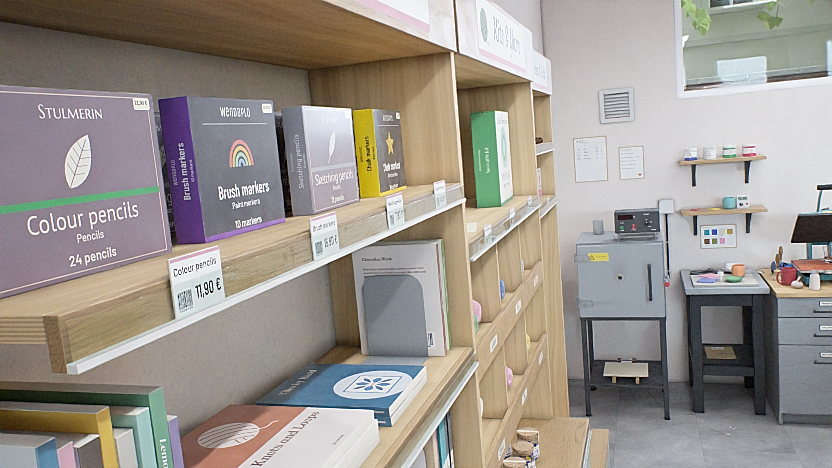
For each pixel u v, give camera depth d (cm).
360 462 88.6
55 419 49.6
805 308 392.8
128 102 59.8
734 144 454.1
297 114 88.1
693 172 455.4
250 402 112.5
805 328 394.3
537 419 235.0
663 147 467.6
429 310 129.8
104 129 57.0
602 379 445.9
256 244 64.9
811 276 393.7
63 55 79.0
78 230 54.1
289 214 93.8
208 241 69.5
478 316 164.7
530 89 219.8
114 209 57.7
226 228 72.5
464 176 230.6
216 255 55.0
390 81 131.7
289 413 95.6
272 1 72.8
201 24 81.8
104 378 82.8
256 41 97.2
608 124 476.2
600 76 473.1
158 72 94.4
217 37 91.4
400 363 127.9
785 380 401.8
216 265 54.9
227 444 87.1
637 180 475.9
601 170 481.8
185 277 51.2
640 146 471.6
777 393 409.6
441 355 130.5
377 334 132.8
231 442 87.6
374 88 132.9
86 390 55.0
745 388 466.6
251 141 77.5
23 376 72.2
